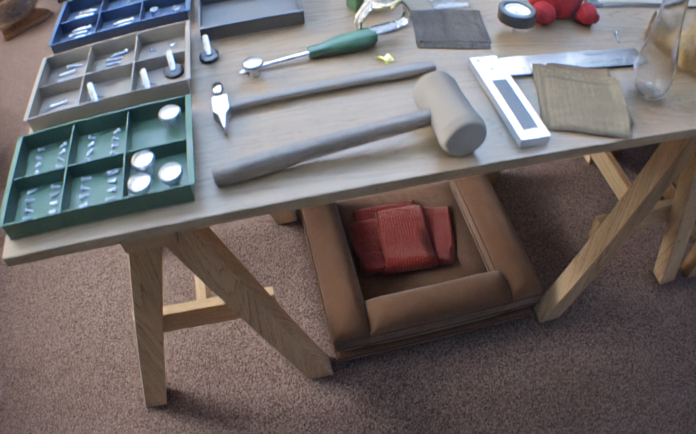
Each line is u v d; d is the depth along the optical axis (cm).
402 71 73.4
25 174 65.9
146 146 67.8
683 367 111.6
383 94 72.7
